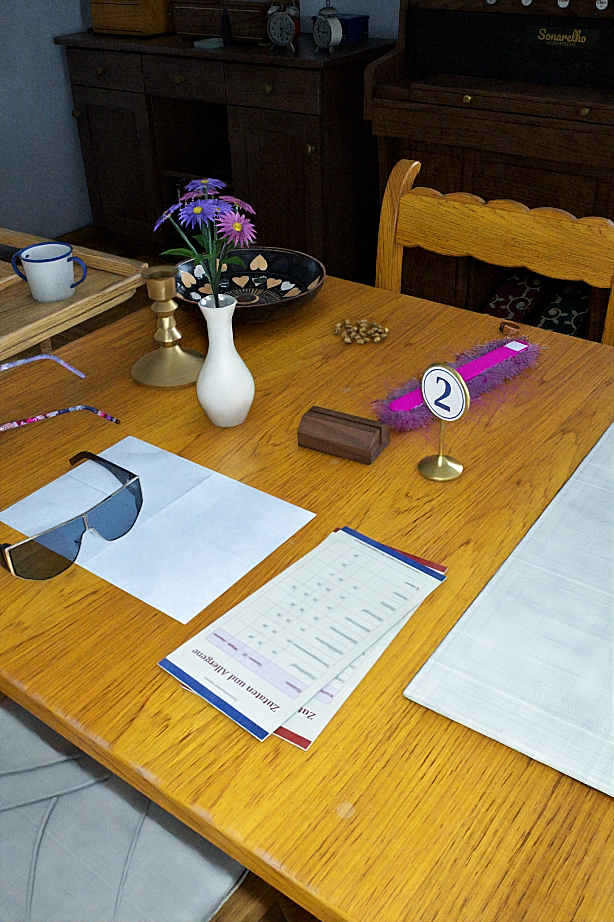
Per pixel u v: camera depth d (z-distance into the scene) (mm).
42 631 664
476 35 2376
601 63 2216
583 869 490
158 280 936
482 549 729
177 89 2962
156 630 661
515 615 654
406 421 889
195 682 612
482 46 2381
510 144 2283
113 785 863
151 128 3138
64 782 868
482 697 589
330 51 2638
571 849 501
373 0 2847
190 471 839
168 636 655
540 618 651
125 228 3453
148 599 690
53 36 3270
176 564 724
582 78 2261
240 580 706
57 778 872
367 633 647
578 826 513
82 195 3610
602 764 541
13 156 3296
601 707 579
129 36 3125
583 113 2106
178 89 2959
